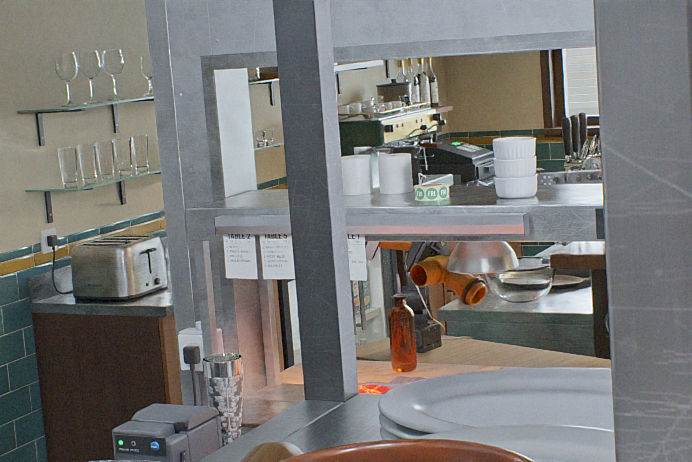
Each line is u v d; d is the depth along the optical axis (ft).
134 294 16.221
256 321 10.859
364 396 4.062
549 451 2.793
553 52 27.111
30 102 16.547
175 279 10.772
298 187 3.976
